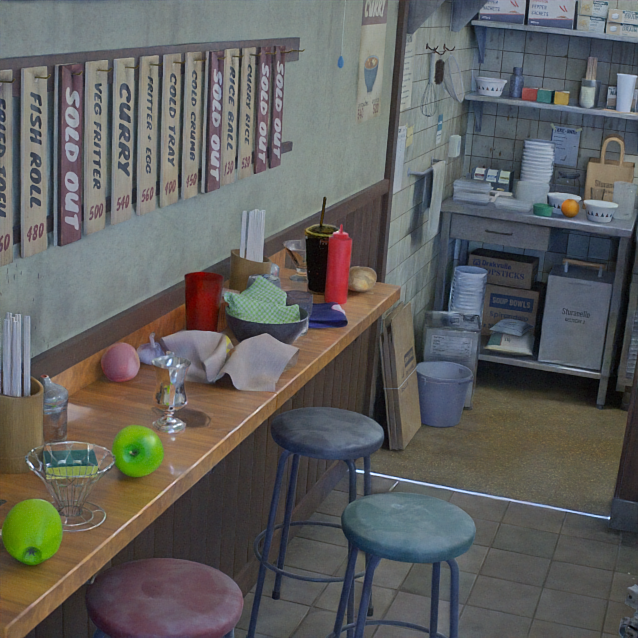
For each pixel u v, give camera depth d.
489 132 5.503
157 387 1.993
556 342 5.118
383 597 3.388
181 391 1.994
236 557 3.241
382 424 4.740
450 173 5.298
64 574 1.509
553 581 3.549
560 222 4.921
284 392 2.284
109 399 2.141
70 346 2.107
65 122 1.932
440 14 4.637
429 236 4.672
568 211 4.946
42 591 1.461
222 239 2.787
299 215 3.315
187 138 2.430
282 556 3.279
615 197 5.038
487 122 5.495
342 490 4.095
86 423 2.020
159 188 2.369
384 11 3.828
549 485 4.260
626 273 5.408
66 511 1.653
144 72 2.201
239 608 2.121
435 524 2.489
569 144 5.395
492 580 3.532
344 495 4.057
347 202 3.691
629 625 2.917
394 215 4.393
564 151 5.410
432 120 4.778
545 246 4.992
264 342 2.321
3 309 1.905
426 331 4.899
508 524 3.926
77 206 2.010
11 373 1.795
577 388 5.356
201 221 2.648
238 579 3.247
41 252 1.995
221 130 2.577
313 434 2.937
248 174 2.791
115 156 2.137
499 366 5.589
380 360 4.535
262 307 2.518
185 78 2.391
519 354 5.211
